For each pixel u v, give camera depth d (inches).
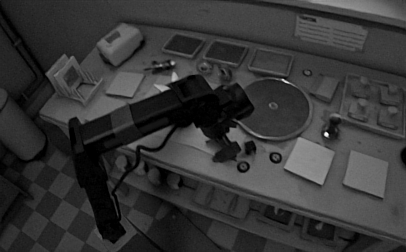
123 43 43.98
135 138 19.98
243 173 31.84
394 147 30.76
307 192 29.35
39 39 74.23
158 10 48.65
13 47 77.17
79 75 43.33
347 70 39.10
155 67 42.86
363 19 34.05
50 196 71.85
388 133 31.37
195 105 20.17
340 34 37.25
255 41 45.42
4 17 70.65
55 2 58.18
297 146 32.46
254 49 44.10
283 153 32.63
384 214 26.42
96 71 46.10
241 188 30.92
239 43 45.42
